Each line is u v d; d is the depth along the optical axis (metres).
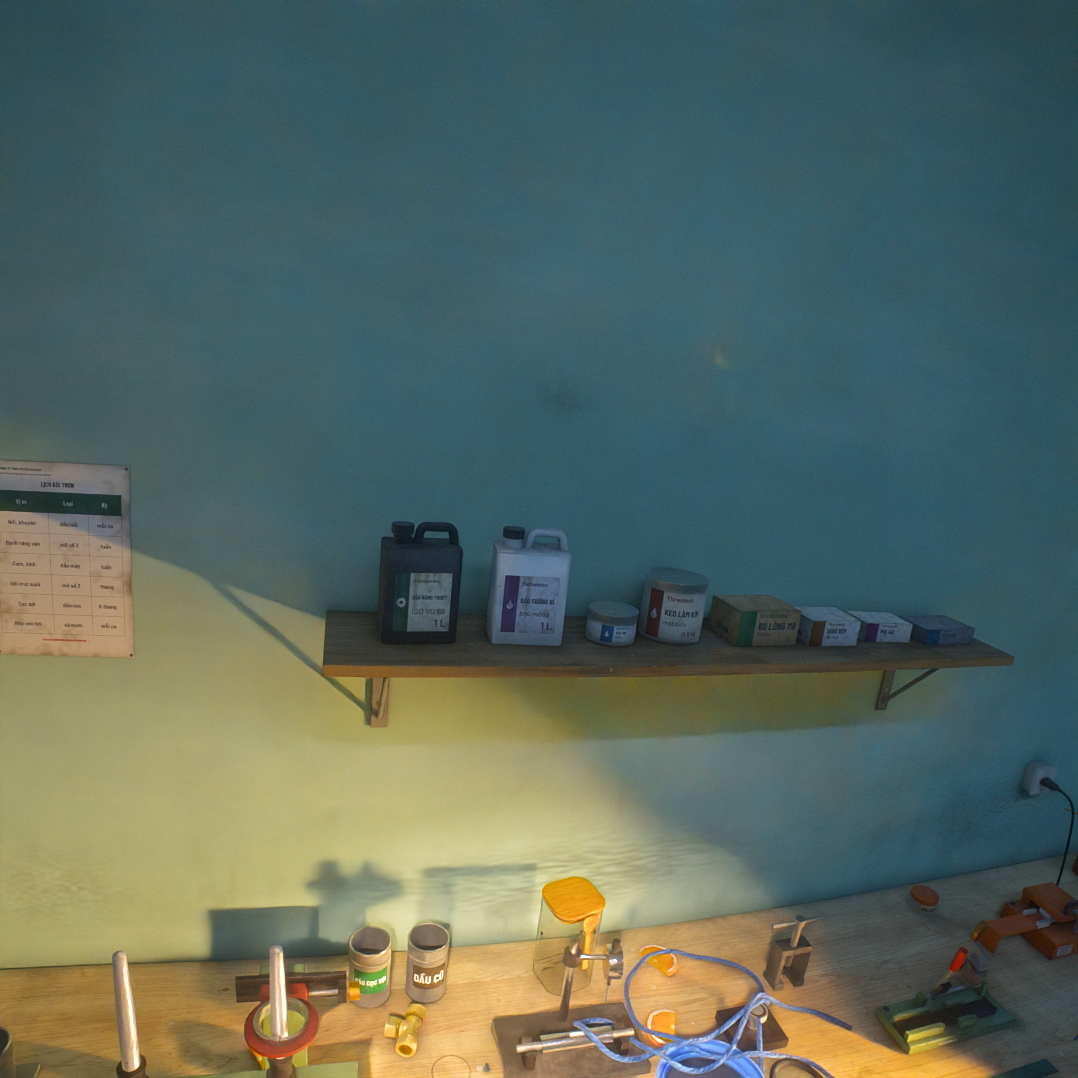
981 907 1.551
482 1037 1.134
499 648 1.044
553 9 0.995
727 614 1.179
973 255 1.272
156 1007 1.100
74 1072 0.970
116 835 1.123
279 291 1.001
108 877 1.136
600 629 1.098
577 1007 1.217
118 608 1.043
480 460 1.133
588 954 1.137
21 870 1.095
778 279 1.185
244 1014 1.115
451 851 1.285
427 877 1.286
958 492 1.387
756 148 1.121
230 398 1.018
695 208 1.121
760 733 1.396
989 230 1.268
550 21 0.998
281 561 1.092
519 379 1.118
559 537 1.064
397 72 0.966
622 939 1.400
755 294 1.181
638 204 1.098
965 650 1.247
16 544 0.984
